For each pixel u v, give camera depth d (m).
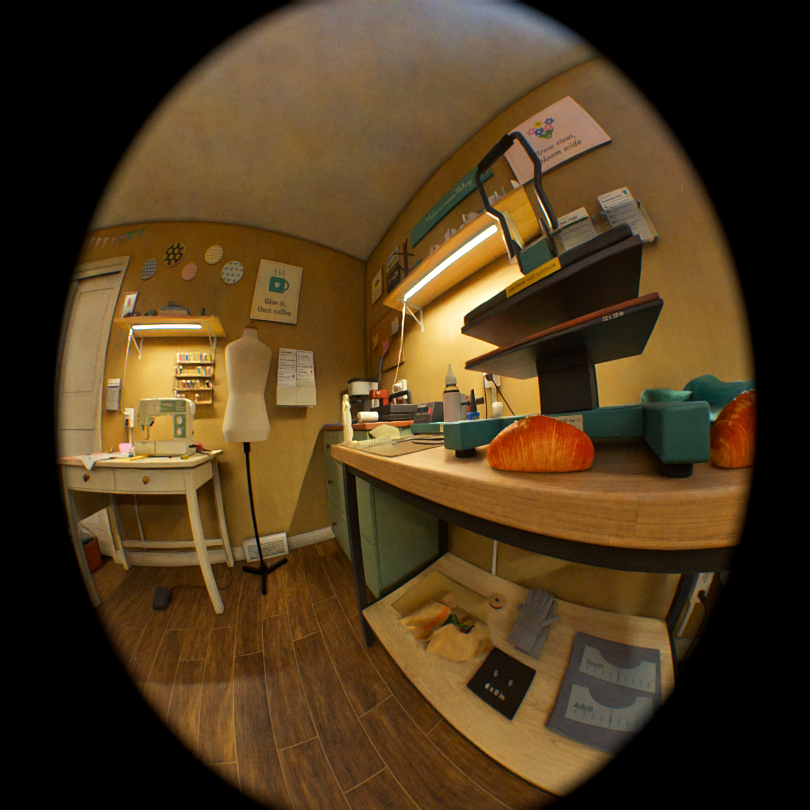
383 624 0.509
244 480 1.056
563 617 0.360
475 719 0.186
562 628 0.326
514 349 0.235
